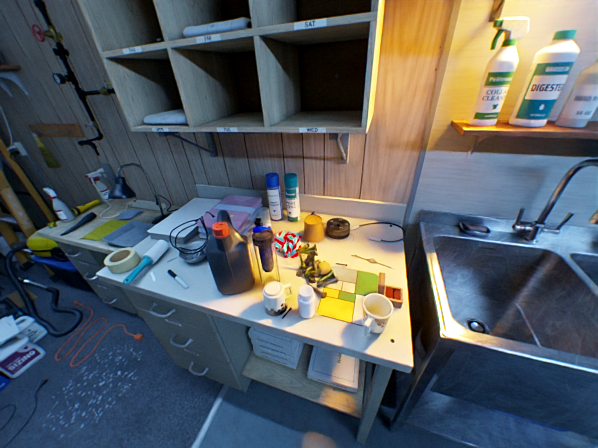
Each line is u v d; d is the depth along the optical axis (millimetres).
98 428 1178
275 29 564
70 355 1519
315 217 1006
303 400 1241
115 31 778
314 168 1100
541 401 622
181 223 1109
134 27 835
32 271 2267
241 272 739
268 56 645
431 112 831
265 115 689
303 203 1199
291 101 850
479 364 621
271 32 570
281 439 1109
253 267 857
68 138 1564
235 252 698
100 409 1250
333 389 1107
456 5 668
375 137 940
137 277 881
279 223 1147
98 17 726
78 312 1770
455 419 980
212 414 1207
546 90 616
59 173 1832
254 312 721
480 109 697
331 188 1127
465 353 616
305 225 978
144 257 912
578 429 636
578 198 824
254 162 1189
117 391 1323
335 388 1110
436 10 690
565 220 824
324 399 1075
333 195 1144
